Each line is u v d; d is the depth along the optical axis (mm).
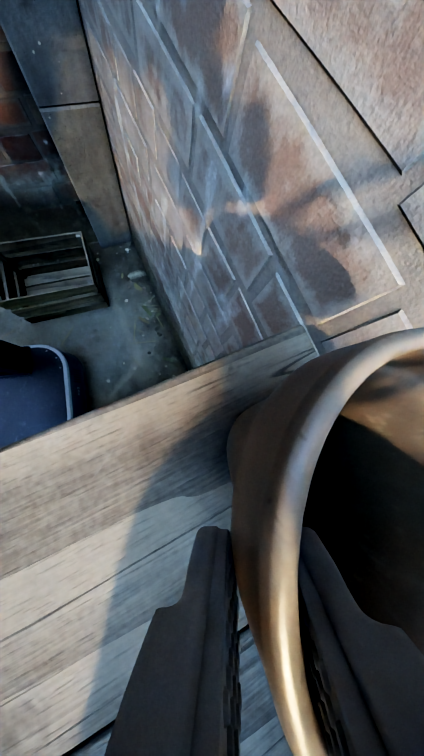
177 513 118
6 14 447
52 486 111
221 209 260
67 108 627
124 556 110
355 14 94
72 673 97
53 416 776
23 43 491
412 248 111
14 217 903
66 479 112
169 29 218
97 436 119
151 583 110
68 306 1012
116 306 1150
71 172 788
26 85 587
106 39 395
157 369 1122
